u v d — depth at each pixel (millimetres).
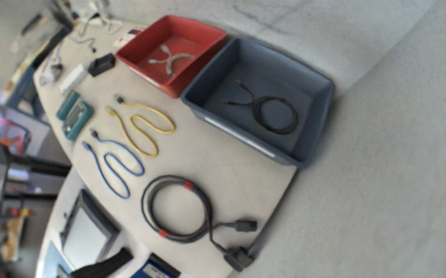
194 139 298
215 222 254
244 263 205
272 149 216
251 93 318
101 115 315
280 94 325
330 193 166
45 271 230
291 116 310
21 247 726
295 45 261
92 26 464
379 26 123
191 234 234
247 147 294
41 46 571
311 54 256
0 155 202
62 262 264
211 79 292
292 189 291
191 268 227
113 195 263
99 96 332
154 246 237
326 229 132
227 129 257
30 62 528
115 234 298
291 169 282
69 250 249
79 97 335
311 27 206
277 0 194
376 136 129
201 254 236
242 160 287
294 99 322
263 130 301
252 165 284
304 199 221
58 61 405
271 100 320
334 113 285
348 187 139
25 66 508
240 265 205
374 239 71
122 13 418
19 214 725
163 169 281
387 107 124
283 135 298
